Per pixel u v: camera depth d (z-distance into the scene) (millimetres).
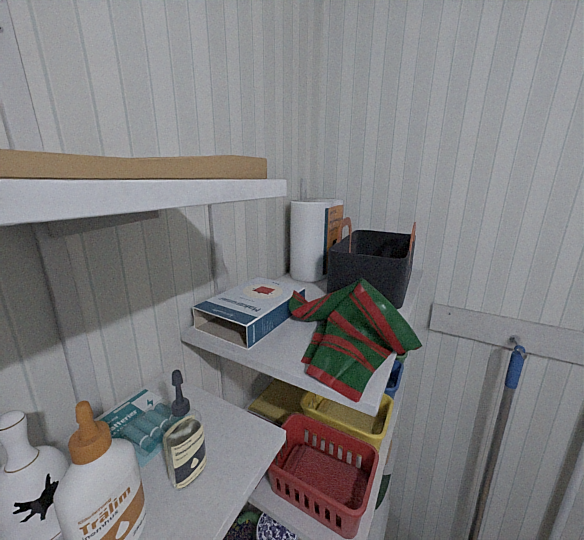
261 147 692
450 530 1087
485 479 872
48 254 337
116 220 261
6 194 113
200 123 522
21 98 300
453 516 1066
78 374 386
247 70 610
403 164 860
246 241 694
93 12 356
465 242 829
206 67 516
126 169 178
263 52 648
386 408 693
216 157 239
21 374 344
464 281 855
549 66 664
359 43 840
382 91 840
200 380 619
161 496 312
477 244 816
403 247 879
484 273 825
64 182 129
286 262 887
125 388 465
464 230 823
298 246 774
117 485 244
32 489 265
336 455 604
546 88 674
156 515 295
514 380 765
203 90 517
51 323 362
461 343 902
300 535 500
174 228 505
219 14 525
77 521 222
